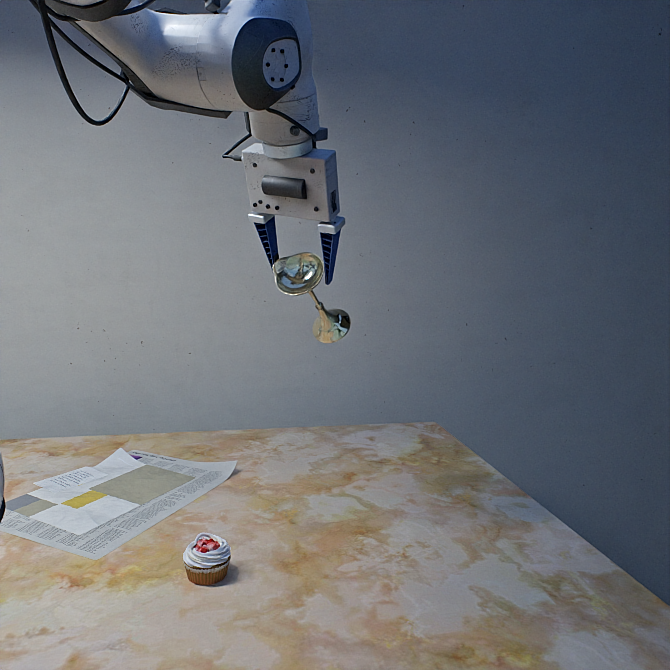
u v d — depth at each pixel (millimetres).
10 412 1604
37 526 968
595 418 1982
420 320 1800
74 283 1584
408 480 1195
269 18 610
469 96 1721
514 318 1863
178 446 1366
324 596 792
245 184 1633
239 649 685
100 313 1610
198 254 1637
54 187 1537
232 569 853
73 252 1572
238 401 1726
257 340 1709
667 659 684
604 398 1976
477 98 1726
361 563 877
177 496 1094
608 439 2005
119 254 1596
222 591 799
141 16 600
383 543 938
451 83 1704
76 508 1035
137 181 1576
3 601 766
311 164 745
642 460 2047
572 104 1788
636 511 2076
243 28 582
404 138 1702
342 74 1639
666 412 2035
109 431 1665
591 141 1820
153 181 1584
